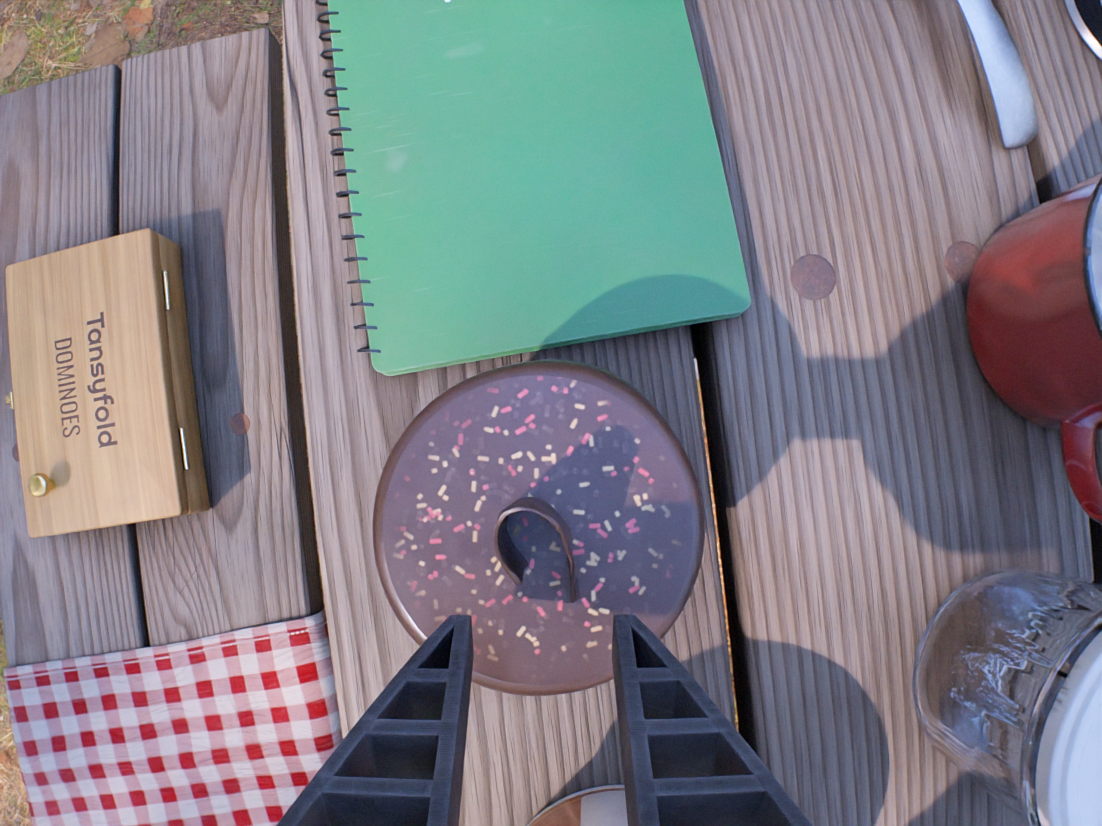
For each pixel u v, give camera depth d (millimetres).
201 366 590
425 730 137
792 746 261
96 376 540
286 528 580
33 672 574
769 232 273
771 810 123
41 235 602
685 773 142
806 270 271
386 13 270
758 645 263
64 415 539
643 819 119
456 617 166
